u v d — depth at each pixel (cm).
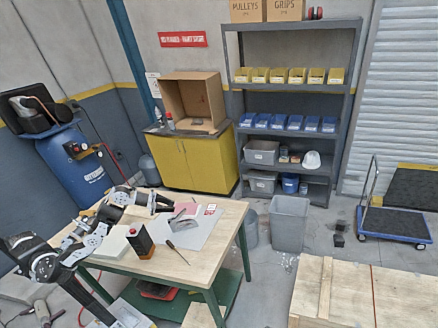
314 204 305.1
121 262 131.7
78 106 258.9
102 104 297.6
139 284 191.7
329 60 234.7
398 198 294.1
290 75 224.5
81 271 162.6
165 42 260.4
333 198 319.4
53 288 226.3
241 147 324.9
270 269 236.0
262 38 236.5
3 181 216.3
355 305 141.5
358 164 292.6
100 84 291.3
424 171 260.4
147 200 91.3
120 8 256.4
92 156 246.6
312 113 272.1
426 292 146.2
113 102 312.0
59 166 229.5
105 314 135.1
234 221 154.0
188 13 238.0
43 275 88.8
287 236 232.9
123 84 306.6
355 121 256.1
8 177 219.3
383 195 310.6
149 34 259.7
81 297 119.5
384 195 310.3
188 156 290.9
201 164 294.1
